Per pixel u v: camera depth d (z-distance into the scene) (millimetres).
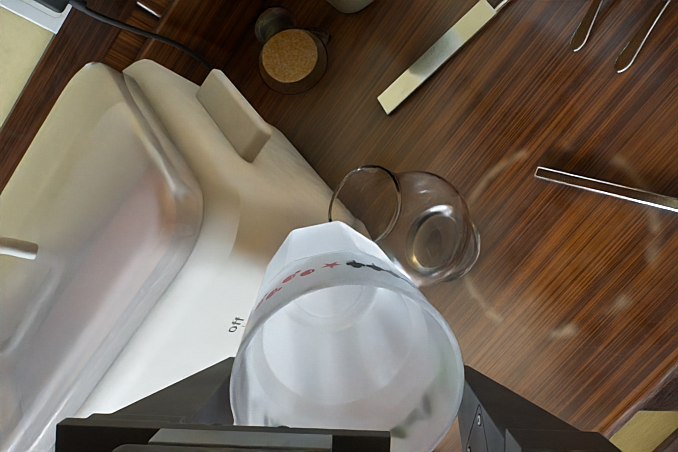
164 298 348
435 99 466
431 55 475
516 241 392
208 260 338
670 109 352
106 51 594
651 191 347
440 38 474
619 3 390
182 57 638
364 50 533
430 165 453
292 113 574
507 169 410
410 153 468
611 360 337
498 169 415
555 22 416
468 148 435
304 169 493
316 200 434
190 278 341
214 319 362
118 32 590
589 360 344
